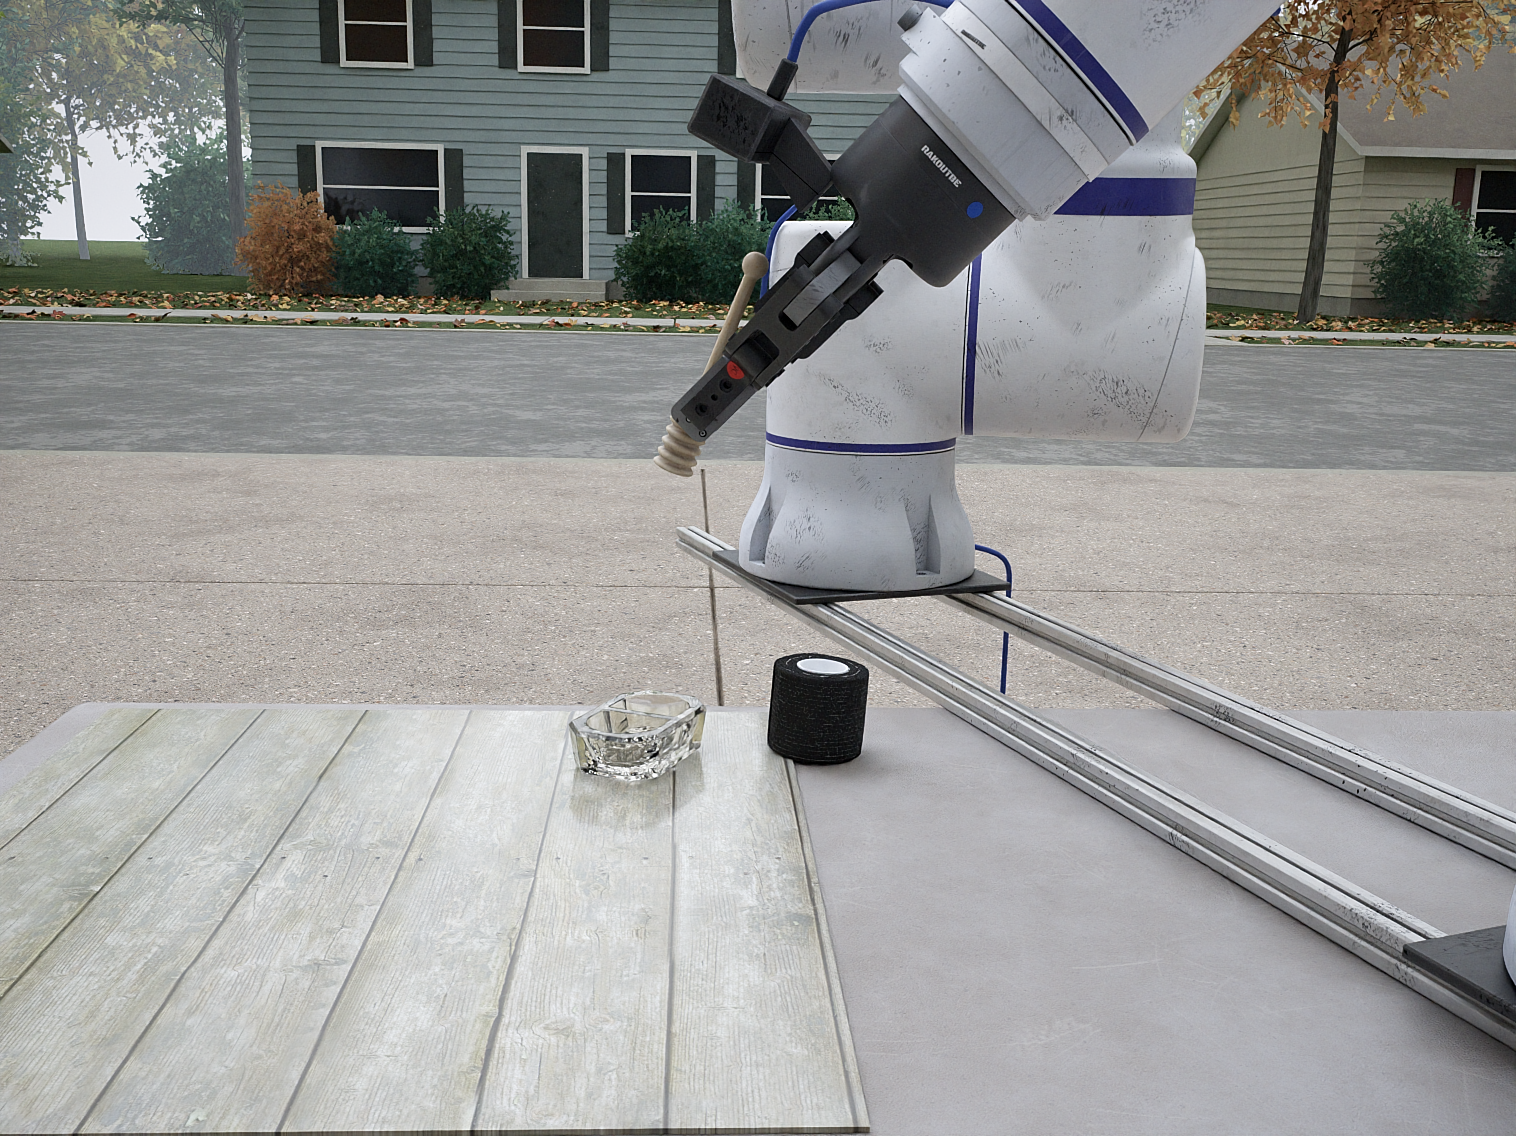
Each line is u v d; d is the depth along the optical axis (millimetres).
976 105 610
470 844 723
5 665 2945
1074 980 605
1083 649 1061
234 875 682
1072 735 850
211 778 804
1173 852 739
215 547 4117
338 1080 517
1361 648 3305
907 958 621
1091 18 591
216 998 571
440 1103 504
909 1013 576
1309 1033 568
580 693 2844
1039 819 778
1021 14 621
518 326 15340
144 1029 547
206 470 5483
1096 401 1141
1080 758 817
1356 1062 548
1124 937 645
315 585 3689
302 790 789
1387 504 5300
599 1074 524
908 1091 522
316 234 23399
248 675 2914
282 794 783
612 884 681
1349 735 928
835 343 1154
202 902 653
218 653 3064
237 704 940
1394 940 609
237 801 772
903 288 1144
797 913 655
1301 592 3855
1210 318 22138
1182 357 1113
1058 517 4887
